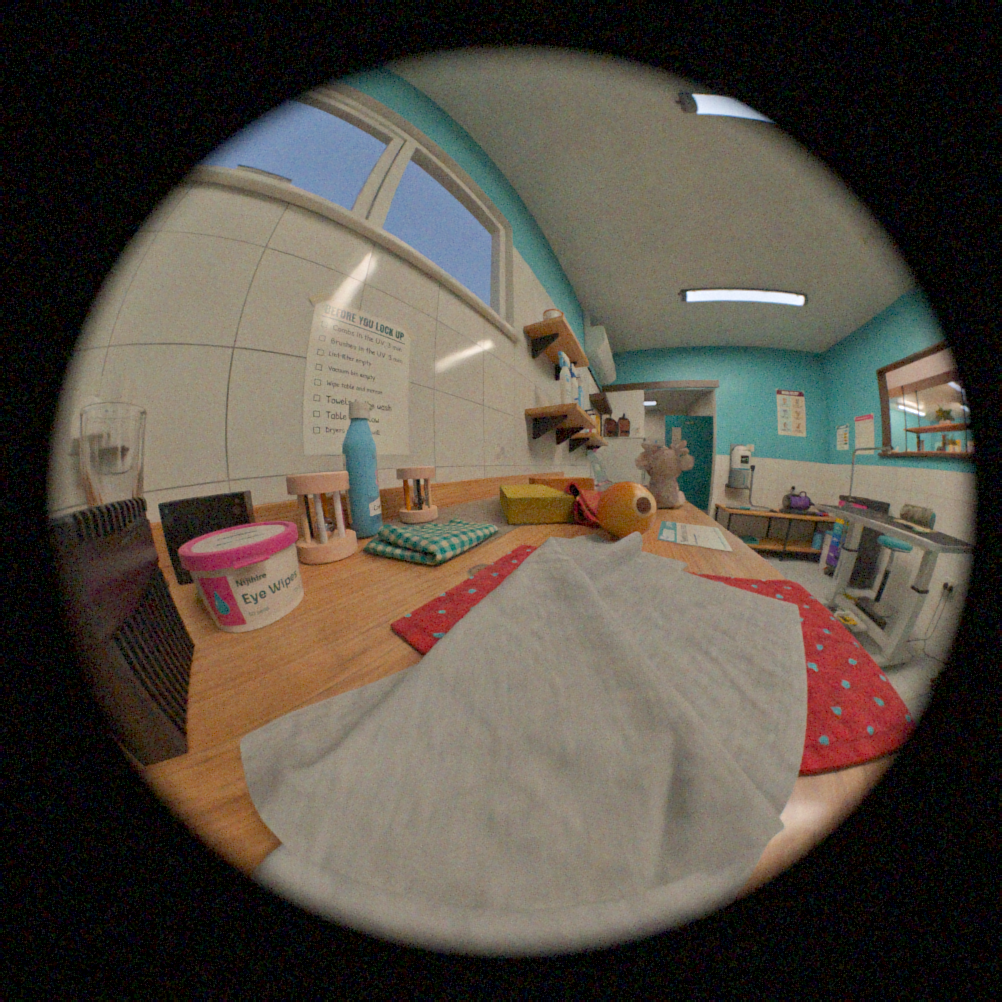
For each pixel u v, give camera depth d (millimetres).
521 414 871
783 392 1564
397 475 348
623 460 1990
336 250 218
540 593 139
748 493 2022
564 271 1304
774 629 76
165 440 100
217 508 122
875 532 583
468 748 50
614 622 101
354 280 270
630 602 125
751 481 1890
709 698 55
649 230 771
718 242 653
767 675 53
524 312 825
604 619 104
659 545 243
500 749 51
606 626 99
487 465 704
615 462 2033
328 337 268
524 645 94
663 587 136
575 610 117
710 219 514
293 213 119
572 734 54
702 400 3674
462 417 585
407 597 150
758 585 122
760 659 62
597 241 963
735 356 1815
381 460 399
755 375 1730
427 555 207
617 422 2799
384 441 398
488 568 194
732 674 62
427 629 113
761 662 61
